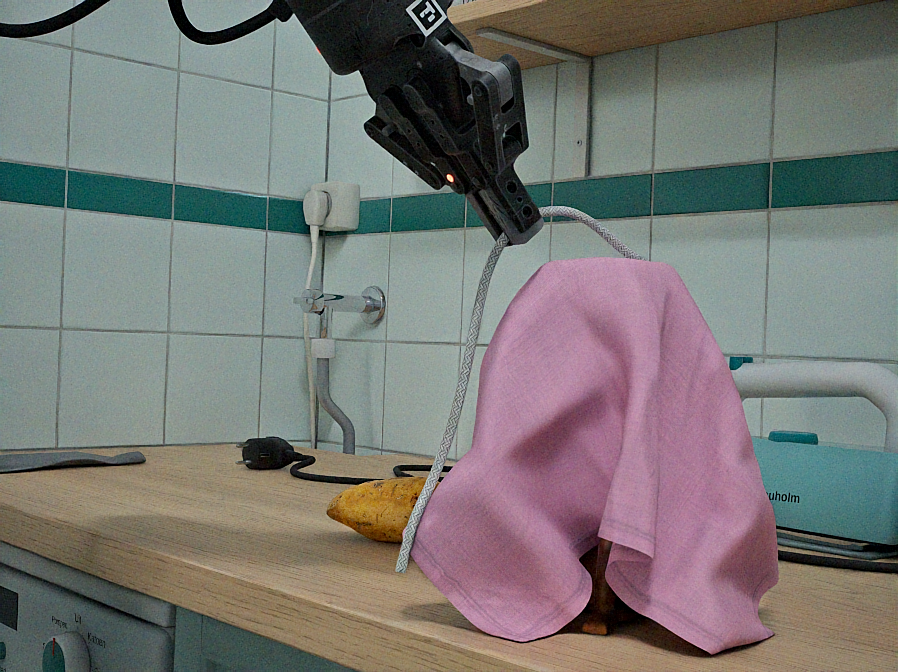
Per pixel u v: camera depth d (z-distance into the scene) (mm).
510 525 625
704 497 653
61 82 1492
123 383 1559
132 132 1559
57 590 1041
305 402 1757
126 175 1556
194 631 867
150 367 1585
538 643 618
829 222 1174
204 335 1641
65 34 1494
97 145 1526
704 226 1281
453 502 629
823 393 1004
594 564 679
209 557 819
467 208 1550
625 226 1360
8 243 1451
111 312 1545
